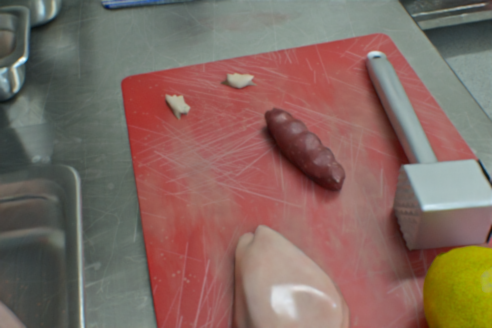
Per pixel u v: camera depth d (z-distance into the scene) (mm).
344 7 700
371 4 703
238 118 547
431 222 412
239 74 583
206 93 573
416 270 428
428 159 463
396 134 527
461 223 416
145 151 519
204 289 421
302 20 683
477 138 542
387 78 550
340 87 574
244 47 649
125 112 556
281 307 379
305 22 680
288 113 519
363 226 457
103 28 681
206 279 427
